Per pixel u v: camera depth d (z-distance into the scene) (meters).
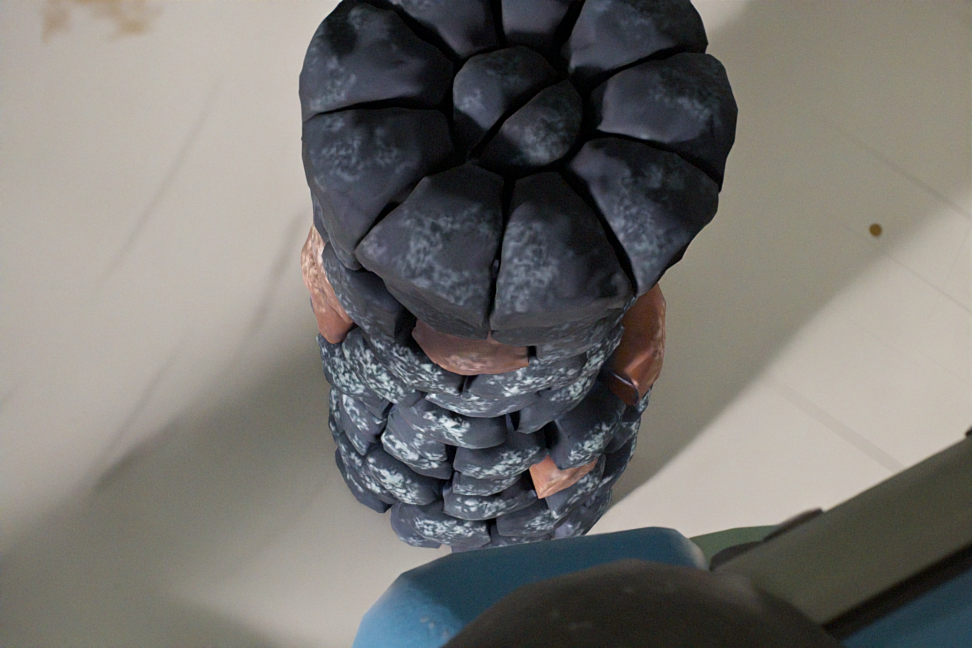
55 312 0.243
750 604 0.079
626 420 0.220
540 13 0.180
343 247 0.178
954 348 0.248
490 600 0.121
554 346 0.186
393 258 0.174
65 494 0.237
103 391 0.240
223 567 0.236
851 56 0.257
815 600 0.080
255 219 0.247
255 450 0.240
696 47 0.183
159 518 0.237
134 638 0.233
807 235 0.251
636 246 0.175
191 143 0.249
